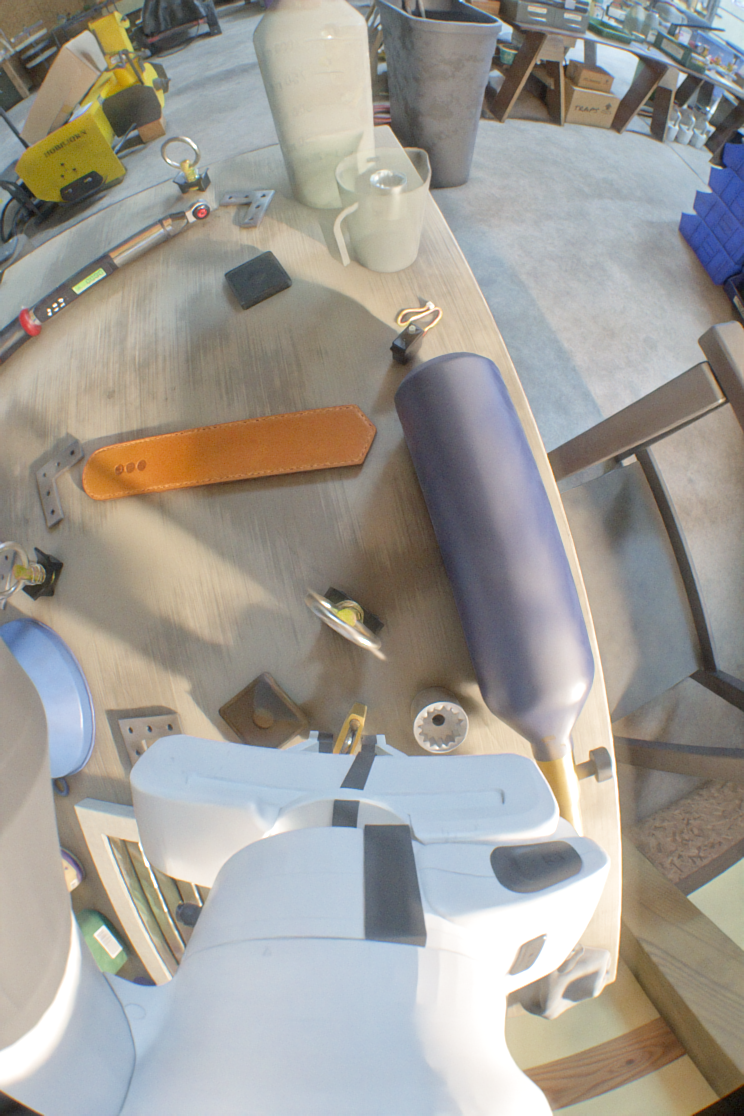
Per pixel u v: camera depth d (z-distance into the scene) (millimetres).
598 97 1225
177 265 362
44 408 343
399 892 73
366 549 300
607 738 262
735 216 922
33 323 343
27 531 320
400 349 304
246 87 1638
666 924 375
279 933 59
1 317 379
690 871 568
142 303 356
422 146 1144
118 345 348
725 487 1065
